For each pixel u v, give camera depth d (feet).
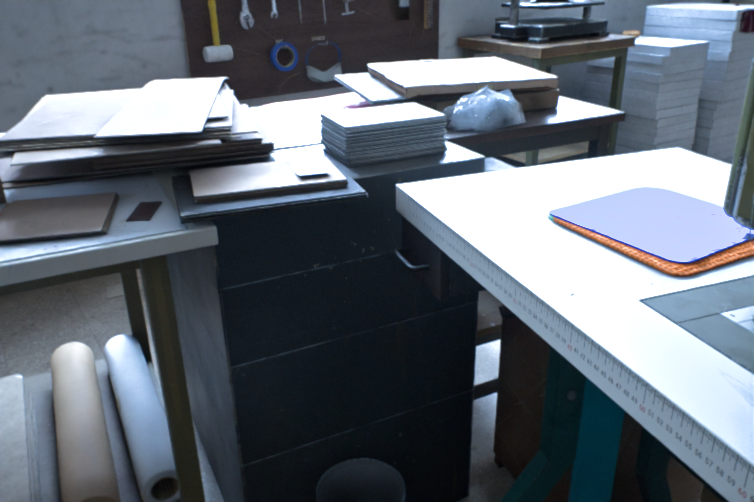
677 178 3.308
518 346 4.385
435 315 3.986
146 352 5.180
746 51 10.867
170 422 3.287
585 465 3.695
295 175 3.147
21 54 7.326
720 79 10.801
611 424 3.640
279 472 3.879
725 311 2.081
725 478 1.537
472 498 4.717
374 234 3.587
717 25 10.625
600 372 1.932
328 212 3.414
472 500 4.700
